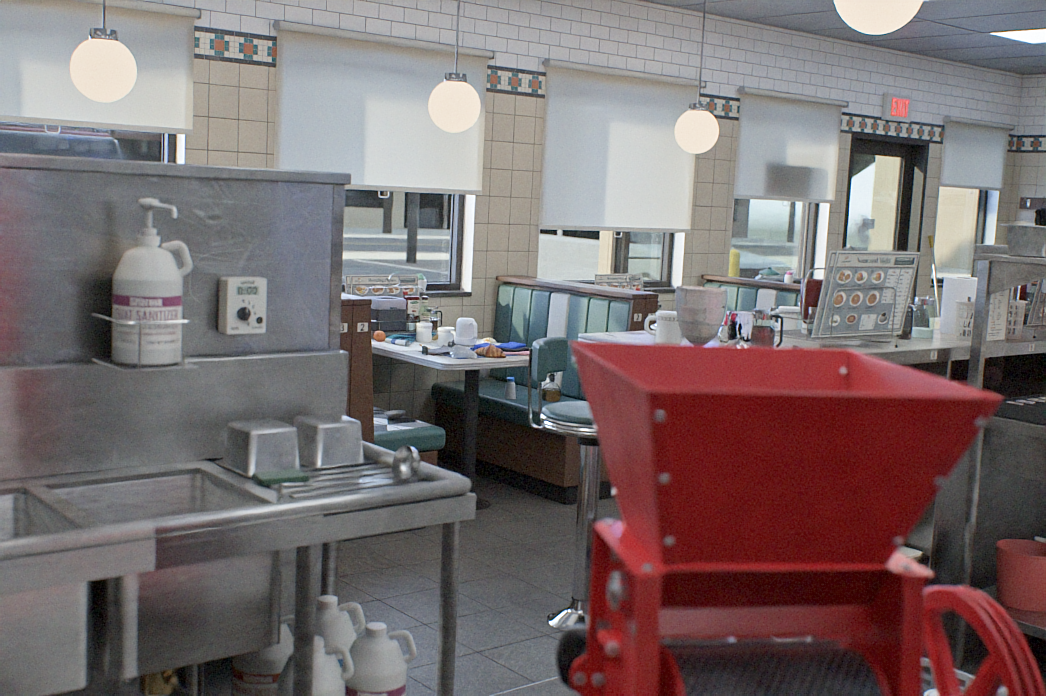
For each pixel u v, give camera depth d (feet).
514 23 22.561
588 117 23.893
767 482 4.547
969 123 32.174
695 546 4.685
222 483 8.912
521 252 23.348
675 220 25.789
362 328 16.861
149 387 9.120
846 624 5.030
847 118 29.158
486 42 22.215
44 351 8.810
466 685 12.438
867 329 12.607
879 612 4.973
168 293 8.725
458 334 19.229
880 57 29.672
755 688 4.673
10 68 17.043
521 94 22.870
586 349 5.499
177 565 7.464
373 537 17.503
